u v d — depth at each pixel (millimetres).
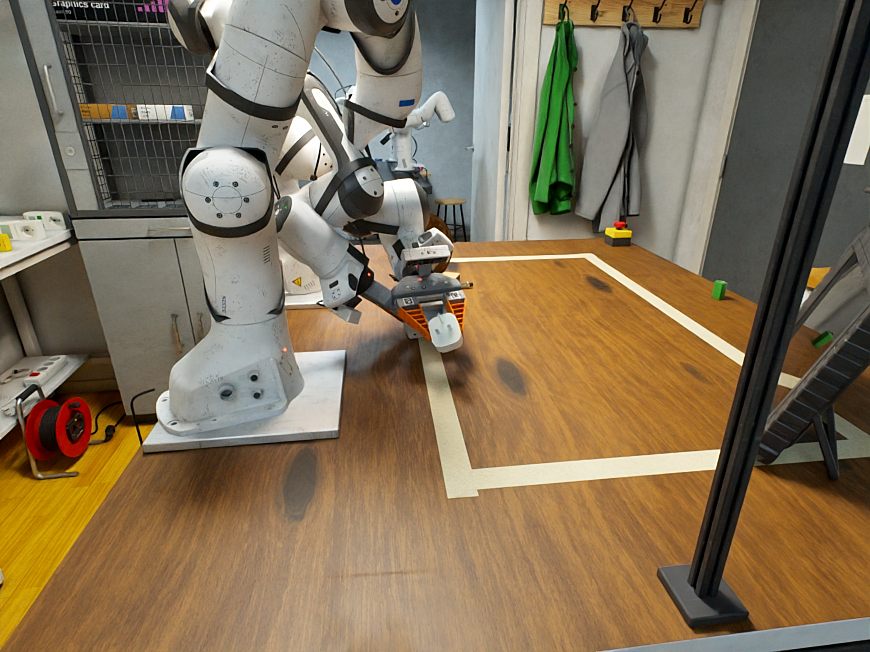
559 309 1245
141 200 2146
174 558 552
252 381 760
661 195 2568
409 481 666
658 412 821
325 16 711
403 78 820
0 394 1986
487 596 509
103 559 551
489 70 2705
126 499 634
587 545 570
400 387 891
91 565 544
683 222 2613
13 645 464
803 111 1886
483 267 1577
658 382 912
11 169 2082
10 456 2023
